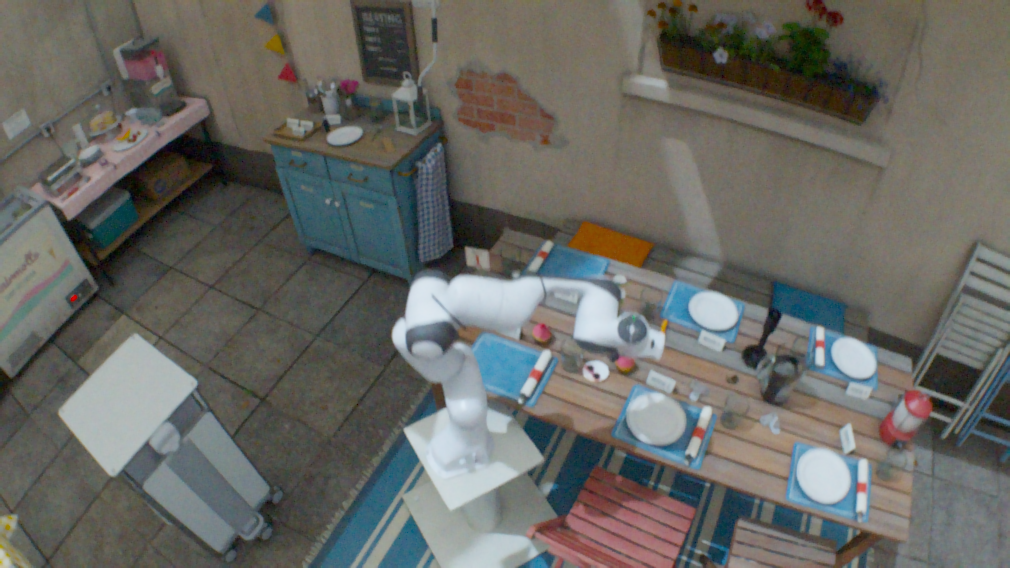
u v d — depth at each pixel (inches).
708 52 71.13
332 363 110.83
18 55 98.37
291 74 116.86
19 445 94.44
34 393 104.73
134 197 151.26
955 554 73.94
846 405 65.67
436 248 119.75
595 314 51.03
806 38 64.67
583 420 66.71
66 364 111.07
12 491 86.30
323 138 107.37
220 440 67.03
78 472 91.28
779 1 66.00
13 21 92.88
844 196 80.89
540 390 69.74
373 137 105.88
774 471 60.22
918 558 75.07
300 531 85.95
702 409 66.70
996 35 51.08
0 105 98.83
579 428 65.96
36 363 111.23
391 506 89.24
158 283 129.74
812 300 92.28
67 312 117.85
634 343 48.85
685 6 73.39
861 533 58.83
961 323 78.57
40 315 109.98
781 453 62.25
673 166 93.63
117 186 143.91
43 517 83.27
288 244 137.65
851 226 83.61
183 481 62.23
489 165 112.71
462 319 47.85
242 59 122.38
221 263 133.83
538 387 70.05
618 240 104.38
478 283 47.56
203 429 63.62
